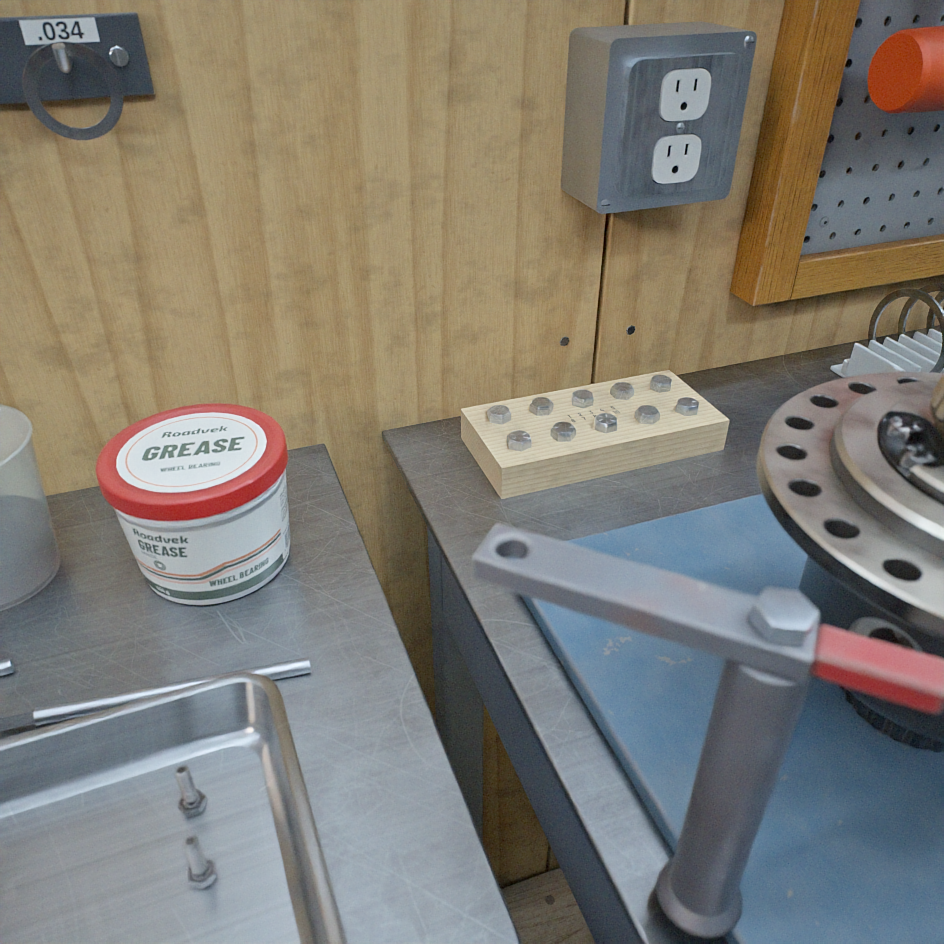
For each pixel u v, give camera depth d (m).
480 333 0.617
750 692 0.239
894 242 0.678
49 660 0.440
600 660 0.423
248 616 0.467
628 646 0.431
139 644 0.450
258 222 0.516
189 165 0.485
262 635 0.455
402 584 0.732
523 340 0.634
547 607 0.455
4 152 0.449
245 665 0.437
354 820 0.362
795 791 0.360
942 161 0.652
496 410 0.592
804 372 0.708
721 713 0.254
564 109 0.545
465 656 0.647
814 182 0.605
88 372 0.531
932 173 0.655
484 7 0.493
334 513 0.546
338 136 0.505
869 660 0.225
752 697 0.239
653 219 0.615
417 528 0.701
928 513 0.294
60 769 0.369
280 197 0.513
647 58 0.484
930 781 0.363
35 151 0.454
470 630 0.614
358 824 0.361
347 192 0.525
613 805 0.368
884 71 0.539
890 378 0.400
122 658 0.441
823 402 0.383
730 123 0.524
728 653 0.237
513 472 0.549
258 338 0.558
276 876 0.338
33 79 0.418
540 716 0.408
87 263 0.495
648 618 0.243
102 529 0.533
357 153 0.514
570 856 0.489
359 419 0.622
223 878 0.338
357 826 0.360
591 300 0.635
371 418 0.625
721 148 0.531
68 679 0.429
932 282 0.754
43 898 0.331
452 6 0.487
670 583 0.251
